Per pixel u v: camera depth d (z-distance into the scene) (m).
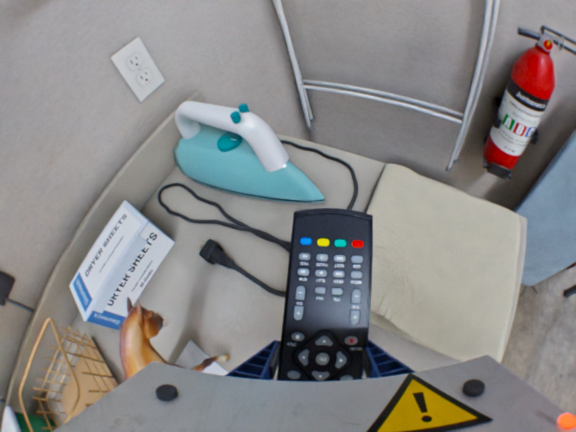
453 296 0.238
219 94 0.559
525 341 0.742
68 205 0.333
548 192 0.388
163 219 0.416
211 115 0.300
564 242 0.433
